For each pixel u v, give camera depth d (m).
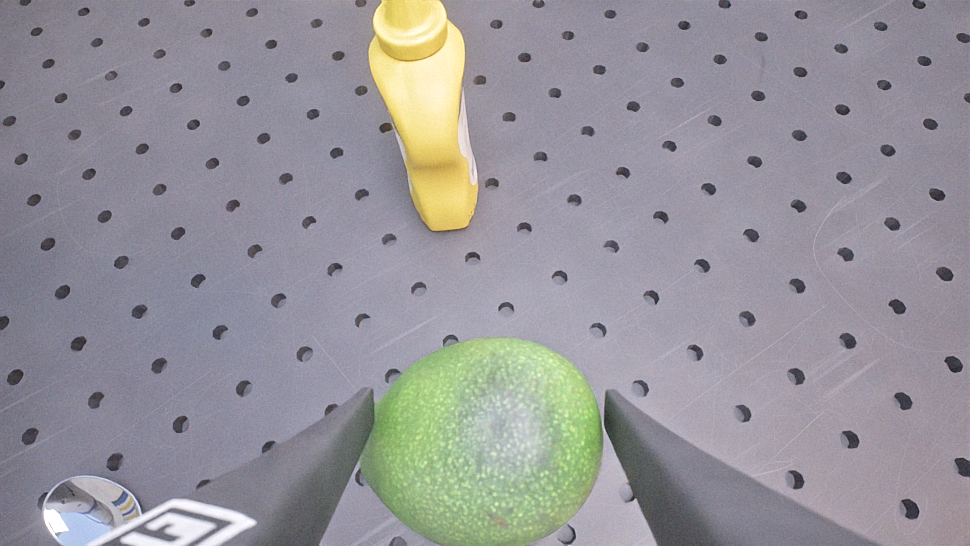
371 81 0.486
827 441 0.353
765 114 0.453
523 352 0.144
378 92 0.481
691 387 0.370
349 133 0.465
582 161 0.444
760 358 0.375
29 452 0.373
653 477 0.107
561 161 0.445
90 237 0.437
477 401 0.133
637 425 0.123
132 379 0.390
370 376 0.383
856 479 0.343
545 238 0.418
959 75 0.459
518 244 0.417
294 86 0.488
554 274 0.414
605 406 0.152
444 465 0.130
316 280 0.413
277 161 0.457
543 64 0.485
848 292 0.391
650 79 0.473
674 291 0.397
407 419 0.142
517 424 0.128
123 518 0.353
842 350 0.375
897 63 0.467
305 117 0.474
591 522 0.341
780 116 0.452
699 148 0.443
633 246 0.412
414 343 0.391
